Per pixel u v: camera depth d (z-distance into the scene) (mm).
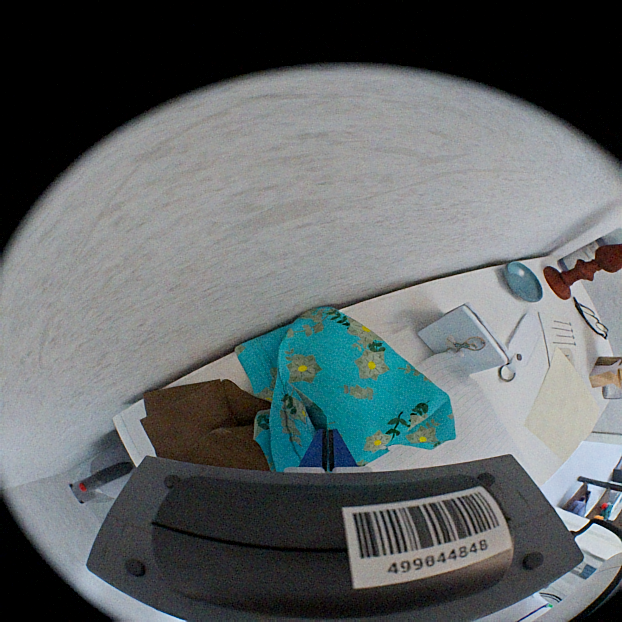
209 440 175
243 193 53
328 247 118
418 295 223
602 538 385
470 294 233
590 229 175
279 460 161
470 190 84
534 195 87
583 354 261
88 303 54
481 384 222
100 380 114
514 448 221
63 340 55
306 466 90
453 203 99
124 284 62
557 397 236
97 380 111
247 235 79
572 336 256
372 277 193
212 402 173
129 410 173
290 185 58
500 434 220
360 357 189
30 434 66
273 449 161
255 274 115
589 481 978
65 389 84
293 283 147
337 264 145
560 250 300
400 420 186
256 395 184
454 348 189
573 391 244
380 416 187
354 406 180
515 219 133
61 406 93
